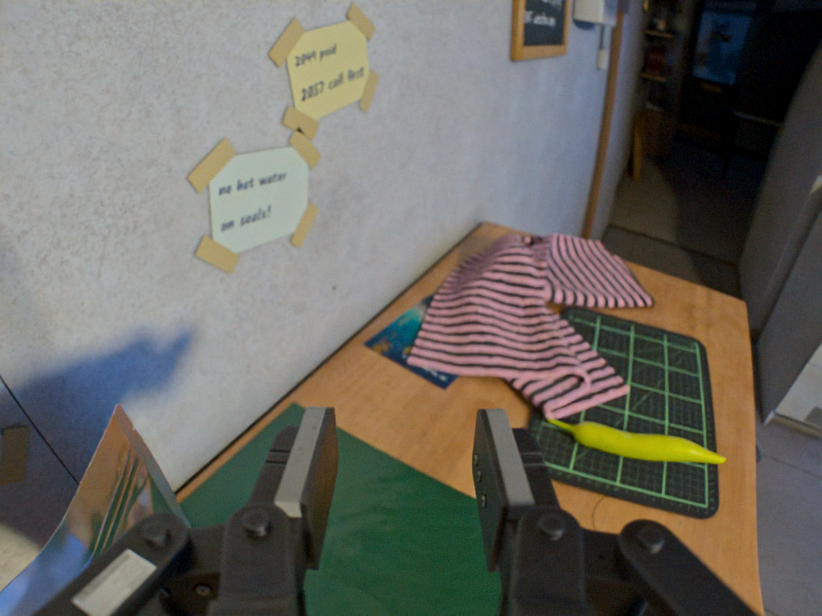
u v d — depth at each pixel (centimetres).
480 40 64.1
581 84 131.5
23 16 18.3
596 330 58.1
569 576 6.3
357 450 43.6
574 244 75.4
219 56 30.0
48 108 21.0
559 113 116.2
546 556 6.7
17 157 20.5
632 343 55.7
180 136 30.0
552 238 74.0
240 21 30.2
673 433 43.1
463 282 65.6
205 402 40.5
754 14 417.7
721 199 344.5
